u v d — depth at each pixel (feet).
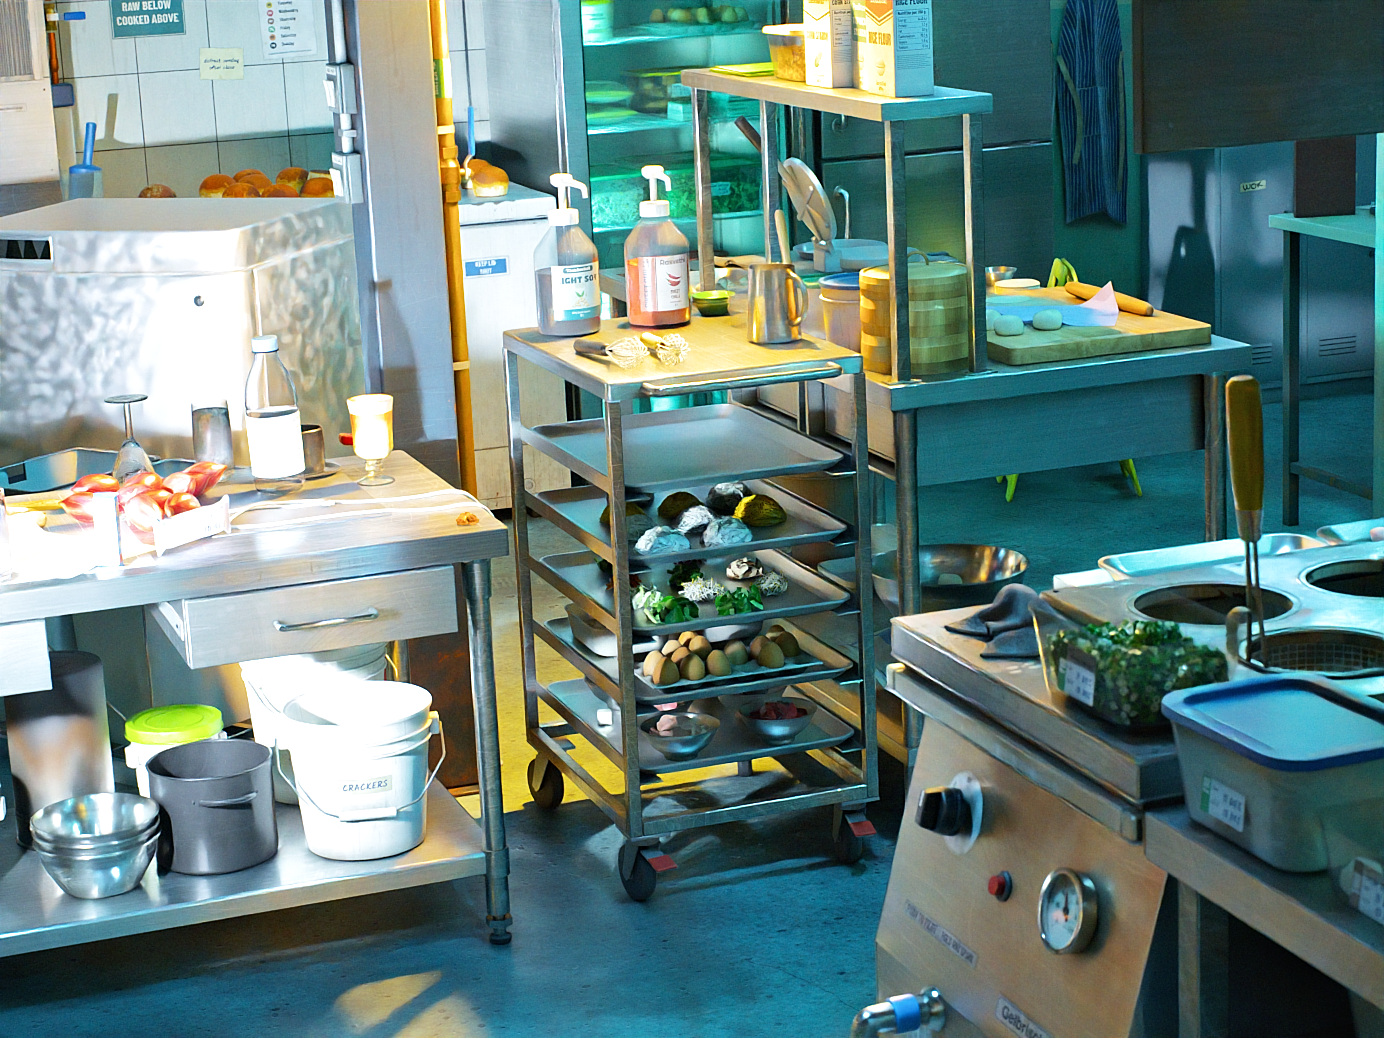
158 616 14.650
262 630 13.905
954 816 8.058
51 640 18.048
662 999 14.032
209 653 13.834
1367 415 27.002
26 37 22.707
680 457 15.633
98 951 15.010
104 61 24.571
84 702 14.940
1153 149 8.222
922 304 15.098
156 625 17.493
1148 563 10.897
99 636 17.751
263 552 13.986
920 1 14.775
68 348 20.027
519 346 15.951
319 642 14.022
